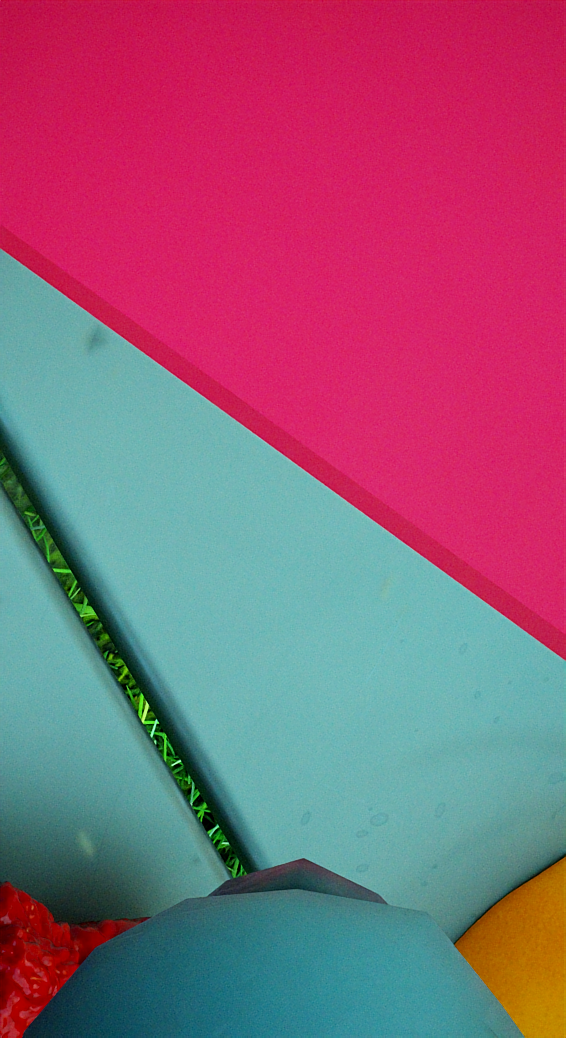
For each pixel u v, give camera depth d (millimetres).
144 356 281
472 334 132
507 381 131
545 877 348
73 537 289
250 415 136
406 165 133
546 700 335
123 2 138
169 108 137
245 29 136
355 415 134
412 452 133
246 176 136
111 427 284
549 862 350
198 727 310
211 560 299
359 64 134
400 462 133
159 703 308
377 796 329
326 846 329
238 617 305
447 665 324
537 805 344
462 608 321
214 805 322
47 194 140
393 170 133
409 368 133
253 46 136
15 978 283
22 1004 282
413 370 133
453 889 344
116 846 313
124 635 300
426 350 133
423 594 317
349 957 62
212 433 290
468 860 343
